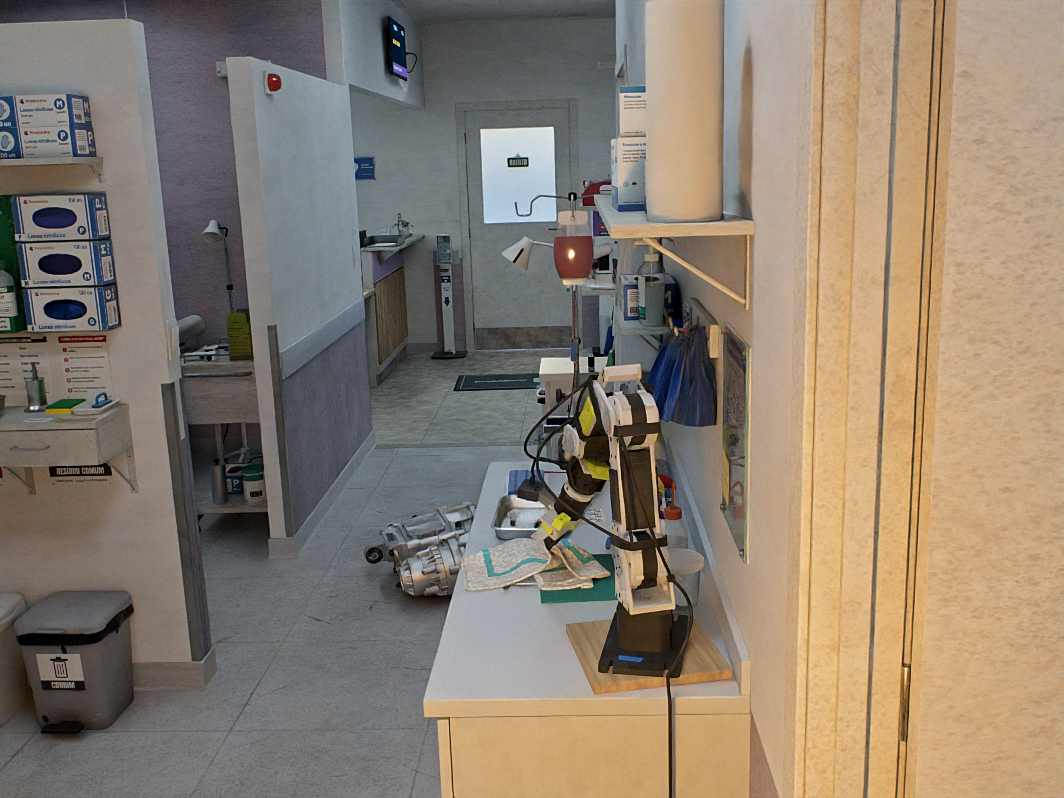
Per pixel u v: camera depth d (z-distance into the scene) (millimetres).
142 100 3067
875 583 1144
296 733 3152
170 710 3311
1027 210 1009
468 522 4254
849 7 1015
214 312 6125
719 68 1451
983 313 1033
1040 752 1135
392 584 4245
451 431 6625
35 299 3089
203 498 4947
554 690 1632
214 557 4605
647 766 1627
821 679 1171
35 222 3073
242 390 4670
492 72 8846
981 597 1098
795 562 1171
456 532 4006
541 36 8768
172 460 3279
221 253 6047
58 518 3337
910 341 1084
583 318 9282
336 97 5591
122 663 3289
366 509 5179
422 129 8969
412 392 7788
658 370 1972
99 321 3097
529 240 3643
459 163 9009
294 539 4545
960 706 1126
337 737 3123
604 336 6647
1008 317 1033
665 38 1431
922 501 1104
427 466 5879
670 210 1479
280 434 4448
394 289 8699
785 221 1247
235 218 5999
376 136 8995
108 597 3274
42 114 2921
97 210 3043
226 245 5743
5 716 3260
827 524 1131
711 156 1465
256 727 3194
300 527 4676
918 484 1124
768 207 1355
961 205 1010
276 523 4539
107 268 3104
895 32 1018
